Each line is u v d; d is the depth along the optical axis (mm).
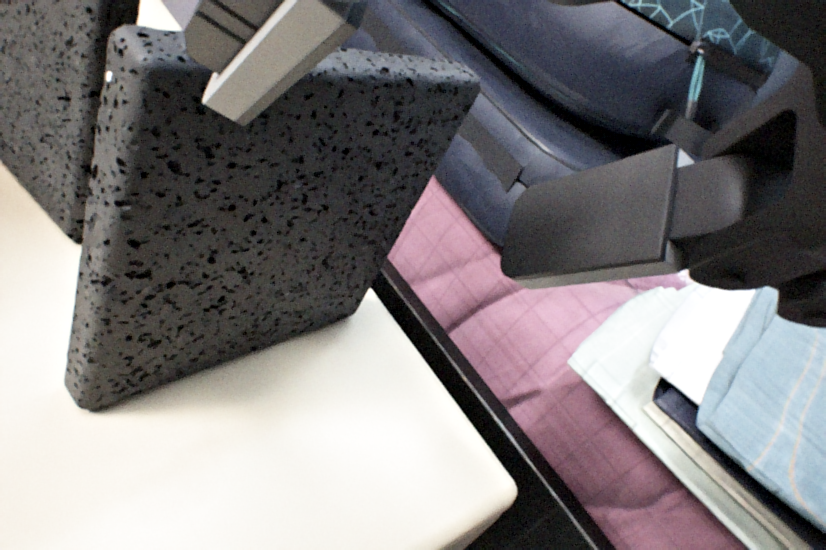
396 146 154
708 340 370
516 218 126
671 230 96
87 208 114
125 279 121
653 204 99
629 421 339
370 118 138
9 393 144
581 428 433
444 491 181
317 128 128
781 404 319
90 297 123
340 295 196
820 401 333
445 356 497
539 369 453
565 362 438
